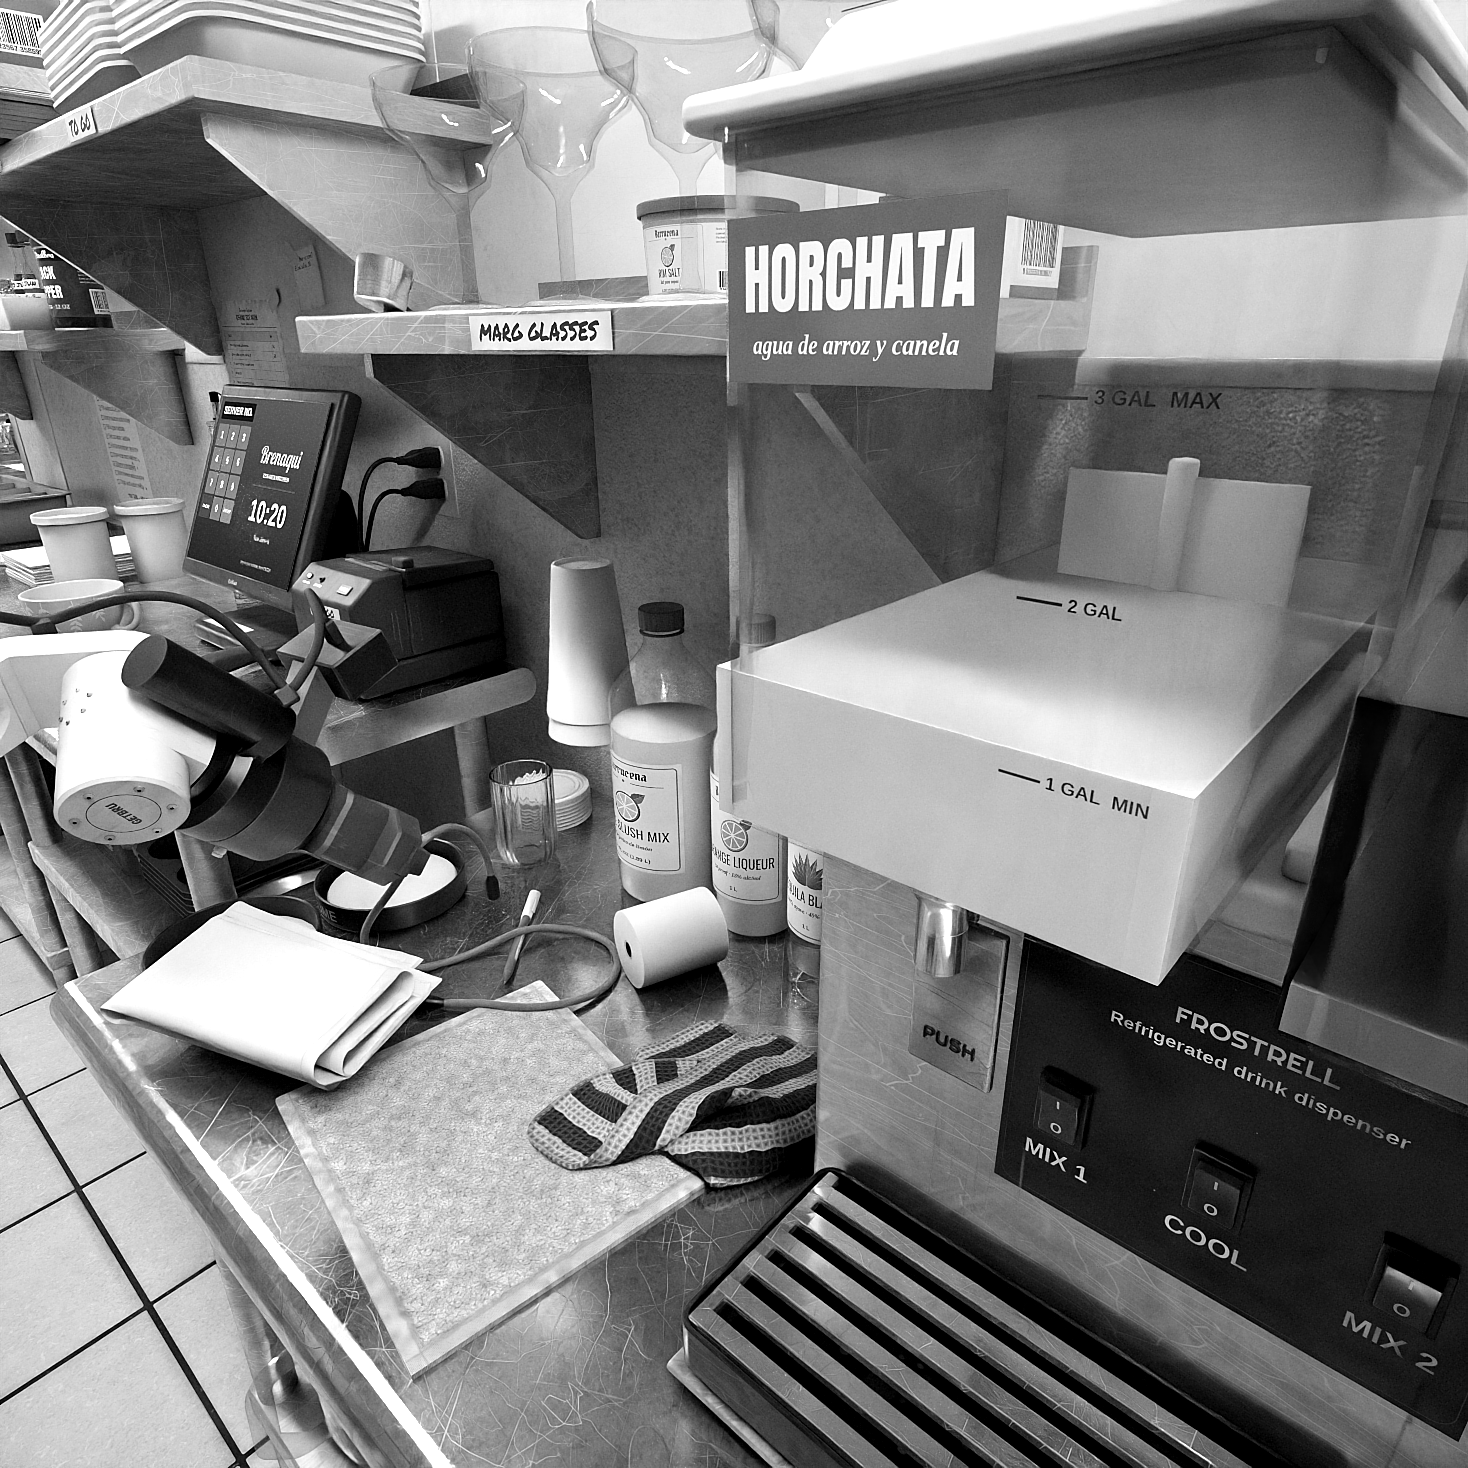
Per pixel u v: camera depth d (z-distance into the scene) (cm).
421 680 111.8
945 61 24.8
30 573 167.1
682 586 100.5
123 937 131.4
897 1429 43.8
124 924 134.3
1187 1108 41.0
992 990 39.9
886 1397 48.1
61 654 55.5
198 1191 63.7
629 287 92.1
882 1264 51.6
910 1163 53.8
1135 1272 45.5
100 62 98.0
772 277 30.6
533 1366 52.0
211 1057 74.7
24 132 111.1
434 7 99.9
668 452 96.2
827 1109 57.2
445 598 111.5
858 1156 56.6
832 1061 55.6
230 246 144.1
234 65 81.1
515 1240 58.8
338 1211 60.8
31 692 56.8
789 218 29.6
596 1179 63.0
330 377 135.7
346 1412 51.1
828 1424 44.1
